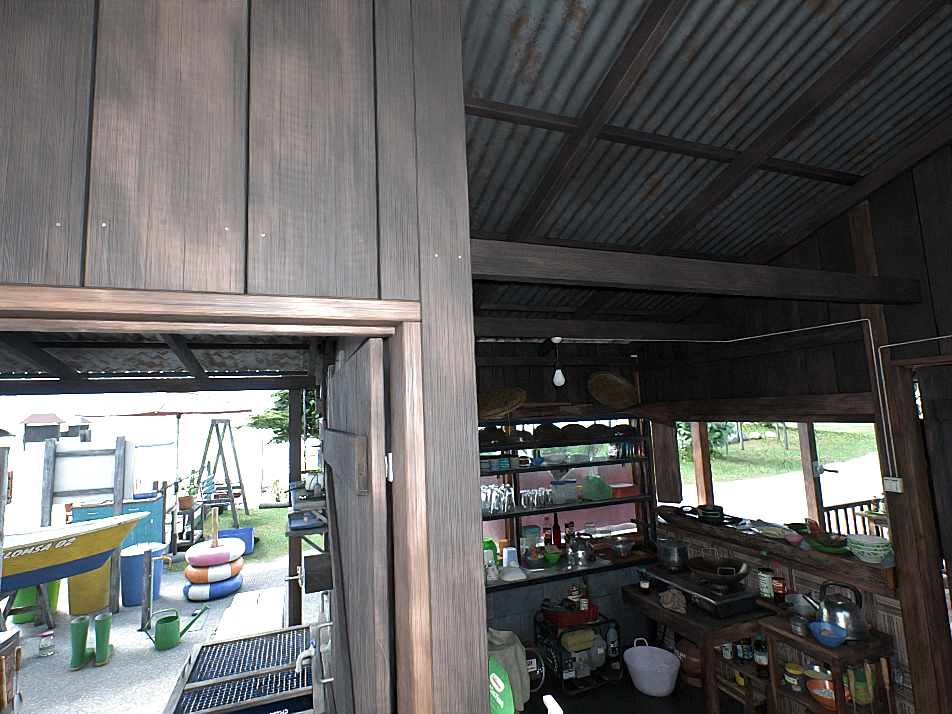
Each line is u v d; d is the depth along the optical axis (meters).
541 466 3.334
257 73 0.660
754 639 2.981
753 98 1.880
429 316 0.701
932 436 2.240
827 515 4.685
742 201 2.487
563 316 3.478
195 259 0.604
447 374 0.700
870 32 1.601
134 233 0.585
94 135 0.583
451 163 0.744
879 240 2.339
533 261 1.493
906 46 1.750
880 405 2.329
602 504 3.474
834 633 2.266
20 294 0.534
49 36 0.579
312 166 0.670
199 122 0.626
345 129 0.693
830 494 9.128
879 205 2.339
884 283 2.094
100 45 0.597
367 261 0.680
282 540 7.371
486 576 3.072
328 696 1.378
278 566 6.070
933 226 2.139
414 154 0.724
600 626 3.646
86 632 3.754
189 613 4.672
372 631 0.750
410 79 0.738
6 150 0.550
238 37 0.657
